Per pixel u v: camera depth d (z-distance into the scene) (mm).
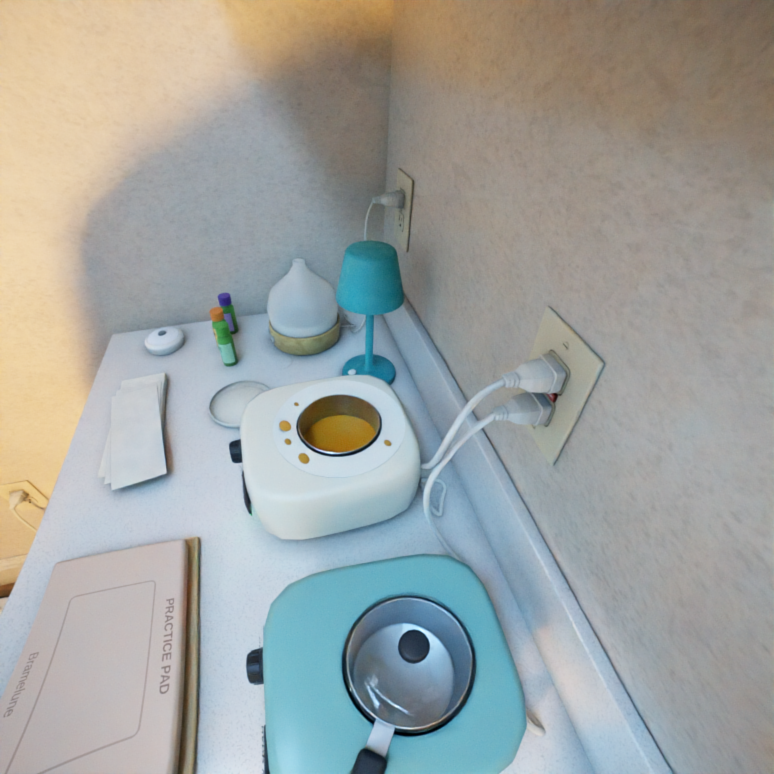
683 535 242
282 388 538
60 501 494
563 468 363
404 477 464
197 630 399
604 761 324
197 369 703
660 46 203
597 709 324
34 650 355
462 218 472
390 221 761
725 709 228
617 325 273
